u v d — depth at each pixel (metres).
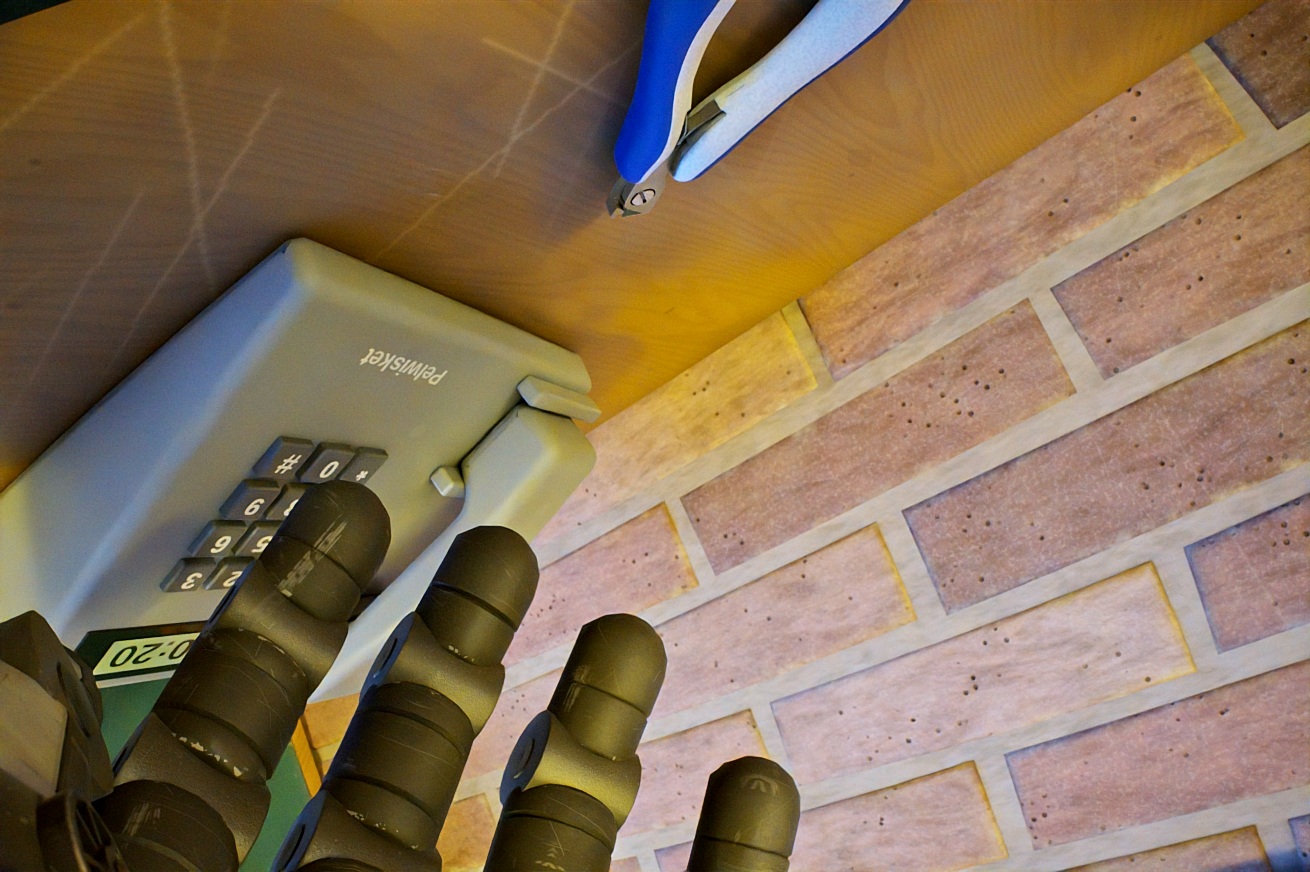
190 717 0.157
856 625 0.418
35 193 0.174
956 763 0.389
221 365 0.235
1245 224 0.284
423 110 0.199
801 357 0.427
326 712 0.727
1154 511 0.320
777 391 0.437
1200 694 0.312
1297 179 0.269
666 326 0.394
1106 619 0.336
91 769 0.112
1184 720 0.315
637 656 0.197
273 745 0.165
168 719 0.156
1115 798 0.336
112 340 0.241
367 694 0.194
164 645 0.331
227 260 0.227
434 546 0.360
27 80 0.145
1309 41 0.259
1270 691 0.291
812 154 0.282
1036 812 0.361
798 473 0.435
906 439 0.395
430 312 0.271
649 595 0.501
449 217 0.248
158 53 0.152
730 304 0.395
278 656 0.172
